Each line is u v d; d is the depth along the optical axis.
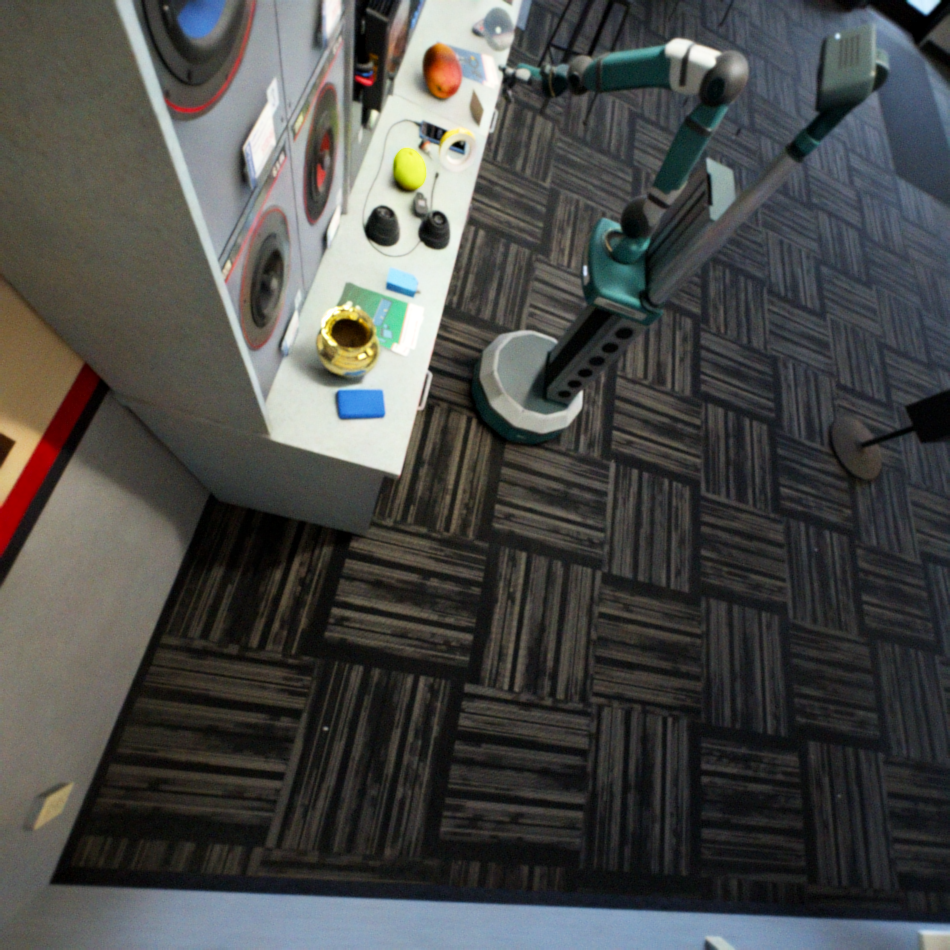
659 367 2.712
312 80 0.758
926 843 2.319
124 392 0.917
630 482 2.394
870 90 0.759
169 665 1.548
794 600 2.514
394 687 1.749
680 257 1.274
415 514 1.975
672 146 1.098
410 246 1.271
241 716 1.570
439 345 2.267
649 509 2.382
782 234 3.576
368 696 1.712
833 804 2.213
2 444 0.680
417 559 1.921
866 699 2.470
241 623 1.651
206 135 0.499
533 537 2.122
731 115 3.872
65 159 0.425
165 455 1.238
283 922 1.267
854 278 3.728
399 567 1.887
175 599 1.593
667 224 1.350
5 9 0.318
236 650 1.622
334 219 1.096
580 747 1.907
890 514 2.992
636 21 3.828
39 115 0.388
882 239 4.081
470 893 1.593
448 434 2.139
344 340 1.102
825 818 2.176
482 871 1.663
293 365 1.062
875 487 3.025
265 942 1.178
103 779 1.405
